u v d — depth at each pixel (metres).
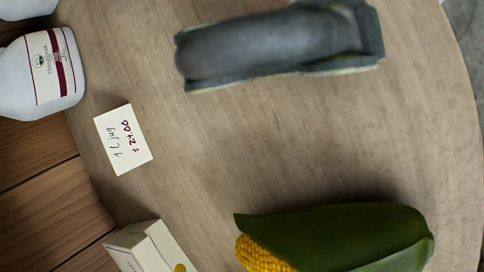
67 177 0.346
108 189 0.348
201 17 0.175
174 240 0.291
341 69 0.059
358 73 0.134
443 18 0.094
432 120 0.117
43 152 0.323
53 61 0.243
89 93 0.292
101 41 0.247
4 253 0.211
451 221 0.122
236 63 0.056
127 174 0.298
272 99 0.169
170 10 0.187
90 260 0.325
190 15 0.179
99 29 0.243
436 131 0.117
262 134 0.182
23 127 0.302
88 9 0.246
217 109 0.194
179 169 0.240
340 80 0.142
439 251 0.131
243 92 0.178
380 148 0.141
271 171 0.188
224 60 0.056
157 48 0.206
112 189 0.340
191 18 0.179
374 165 0.146
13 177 0.267
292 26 0.050
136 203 0.312
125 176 0.303
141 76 0.227
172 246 0.285
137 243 0.250
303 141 0.167
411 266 0.096
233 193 0.214
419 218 0.109
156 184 0.270
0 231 0.219
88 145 0.340
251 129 0.185
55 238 0.293
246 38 0.052
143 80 0.228
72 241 0.314
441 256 0.130
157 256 0.262
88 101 0.300
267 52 0.052
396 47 0.117
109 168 0.322
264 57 0.053
